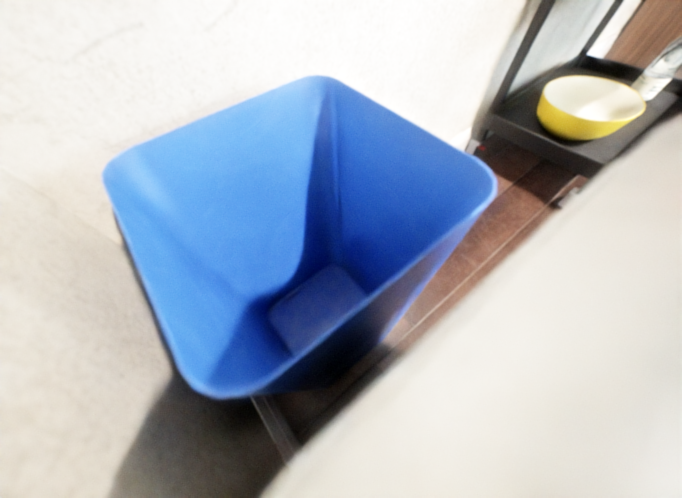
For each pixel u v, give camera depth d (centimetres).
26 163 27.7
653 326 5.1
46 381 16.6
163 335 33.6
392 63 49.8
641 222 7.0
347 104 35.5
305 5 34.1
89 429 17.0
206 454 26.1
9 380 14.9
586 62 101.2
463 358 5.8
